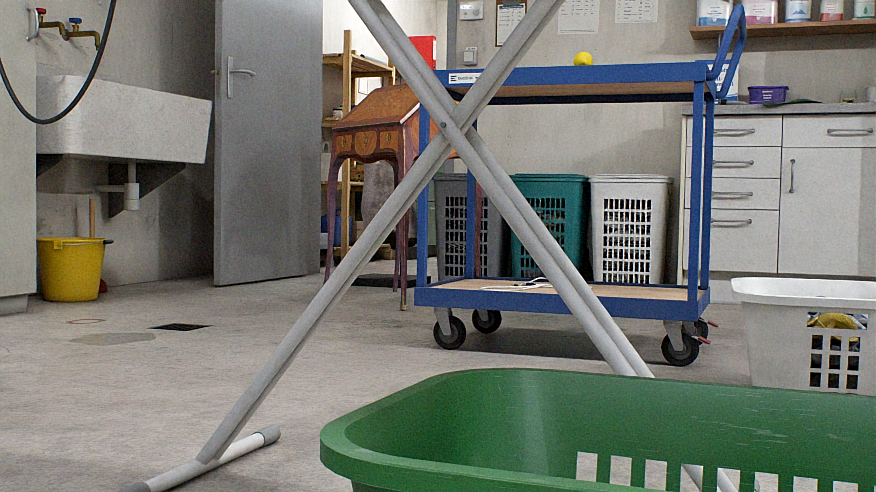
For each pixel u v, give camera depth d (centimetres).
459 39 505.4
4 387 212.7
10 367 237.4
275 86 500.2
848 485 148.8
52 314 344.7
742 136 415.7
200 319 338.0
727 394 90.9
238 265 473.6
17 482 142.6
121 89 377.4
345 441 67.8
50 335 292.9
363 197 482.0
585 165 485.6
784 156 410.3
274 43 497.9
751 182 415.2
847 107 397.6
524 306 265.2
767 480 150.8
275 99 500.7
